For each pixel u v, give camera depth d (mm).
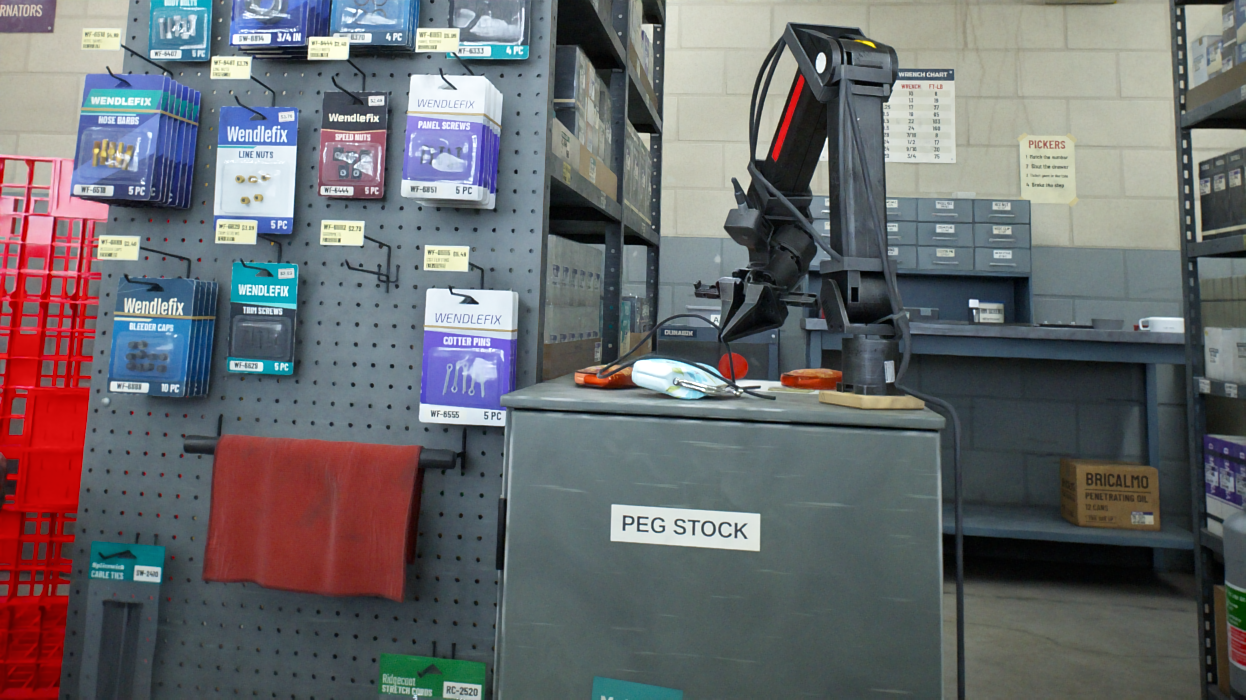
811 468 1167
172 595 1503
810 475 1166
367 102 1542
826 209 4636
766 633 1148
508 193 1522
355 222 1358
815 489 1163
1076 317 4712
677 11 5183
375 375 1509
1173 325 4133
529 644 1181
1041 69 4896
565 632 1177
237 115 1551
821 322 4281
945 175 4885
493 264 1510
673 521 1178
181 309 1476
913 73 4971
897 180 4913
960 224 4547
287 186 1530
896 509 1148
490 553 1449
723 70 5108
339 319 1529
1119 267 4719
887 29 5024
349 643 1458
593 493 1196
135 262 1587
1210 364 2772
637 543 1181
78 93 4027
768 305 1387
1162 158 4763
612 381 1368
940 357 4767
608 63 2472
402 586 1368
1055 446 4645
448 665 1386
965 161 4882
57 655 2553
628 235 3320
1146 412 4561
